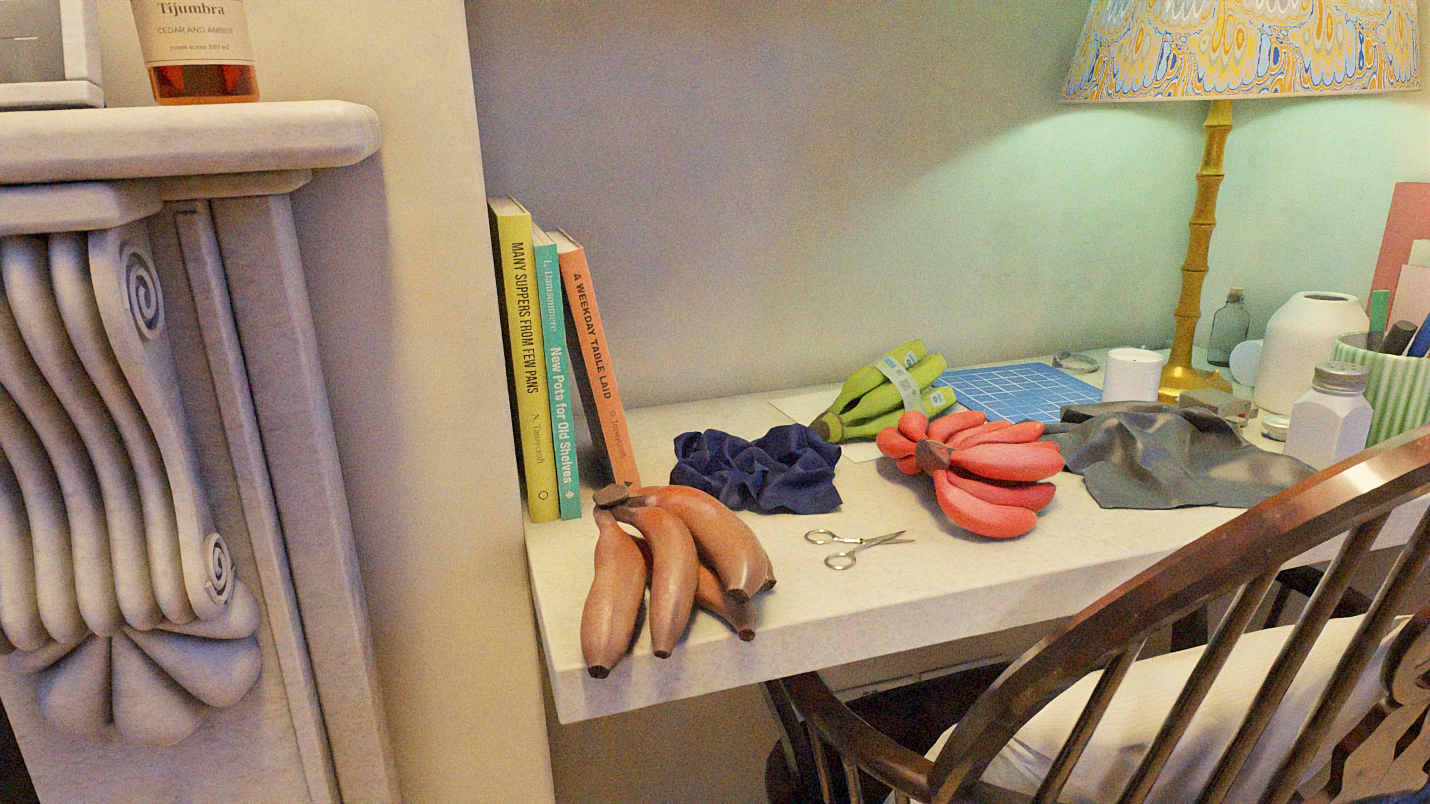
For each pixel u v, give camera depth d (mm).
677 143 949
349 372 640
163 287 511
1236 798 724
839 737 666
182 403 533
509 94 887
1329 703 486
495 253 761
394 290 630
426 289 636
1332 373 770
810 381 1091
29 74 426
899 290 1084
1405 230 901
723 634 585
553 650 575
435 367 656
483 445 686
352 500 671
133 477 515
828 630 606
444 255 632
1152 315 1205
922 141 1028
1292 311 908
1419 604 951
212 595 522
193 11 451
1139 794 531
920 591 626
